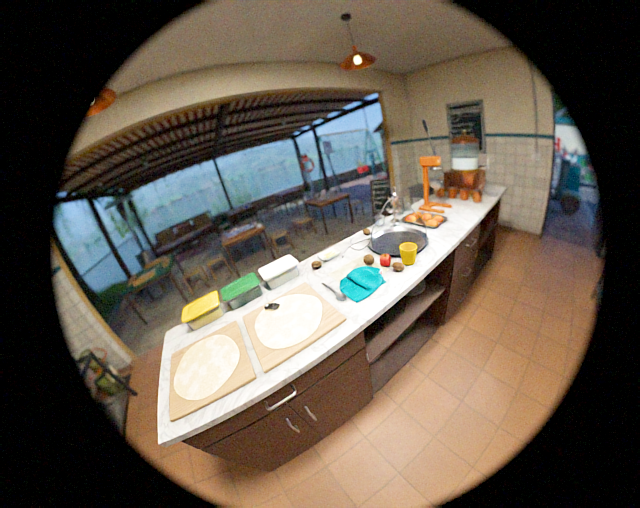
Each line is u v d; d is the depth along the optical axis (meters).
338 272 0.978
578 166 2.227
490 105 1.873
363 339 0.751
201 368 0.572
